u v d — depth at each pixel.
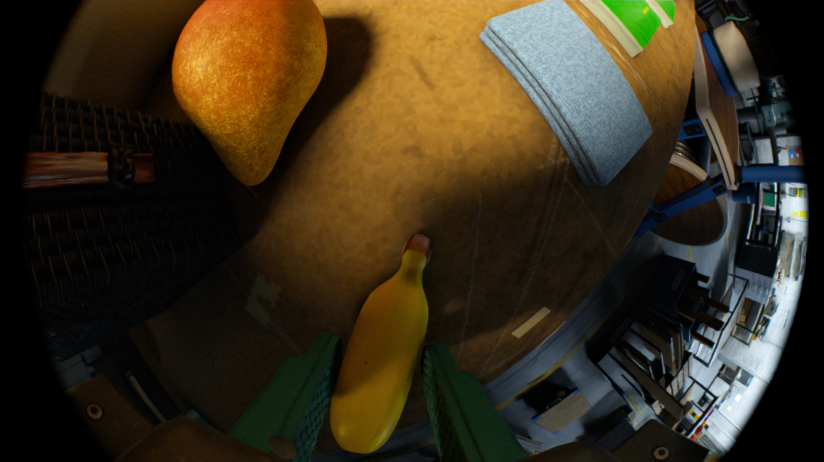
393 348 0.074
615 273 0.945
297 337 0.114
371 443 0.054
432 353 0.080
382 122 0.102
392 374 0.069
